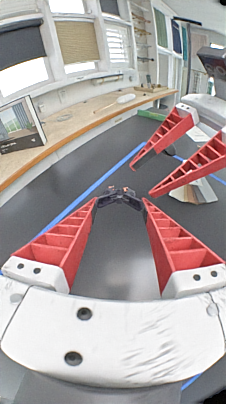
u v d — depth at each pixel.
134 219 0.362
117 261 0.303
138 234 0.335
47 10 0.221
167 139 0.168
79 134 0.647
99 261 0.309
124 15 0.481
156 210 0.135
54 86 0.672
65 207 0.417
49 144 0.594
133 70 0.999
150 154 0.181
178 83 1.894
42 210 0.423
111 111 0.754
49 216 0.405
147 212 0.132
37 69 0.590
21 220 0.410
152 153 0.180
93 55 0.718
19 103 0.414
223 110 0.100
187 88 0.549
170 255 0.071
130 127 0.673
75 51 0.615
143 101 0.862
